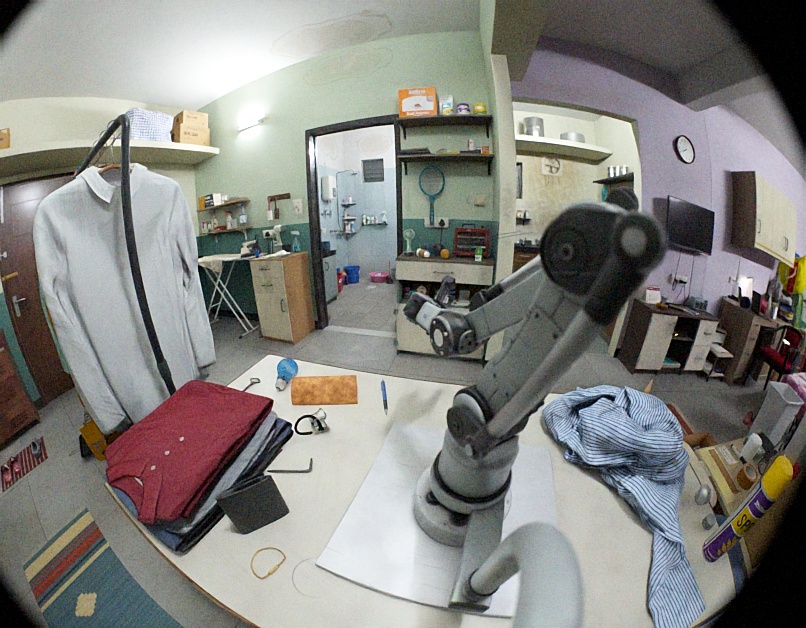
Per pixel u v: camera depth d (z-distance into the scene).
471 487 0.249
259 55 1.667
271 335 2.560
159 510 0.230
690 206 1.109
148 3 0.506
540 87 1.420
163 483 0.275
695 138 0.886
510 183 1.491
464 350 0.288
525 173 3.281
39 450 0.718
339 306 3.619
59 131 0.951
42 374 1.183
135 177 0.473
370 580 0.229
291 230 2.601
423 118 1.693
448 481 0.270
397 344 2.258
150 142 1.701
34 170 0.841
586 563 0.187
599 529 0.228
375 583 0.225
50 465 0.702
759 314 0.676
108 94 1.247
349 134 4.360
